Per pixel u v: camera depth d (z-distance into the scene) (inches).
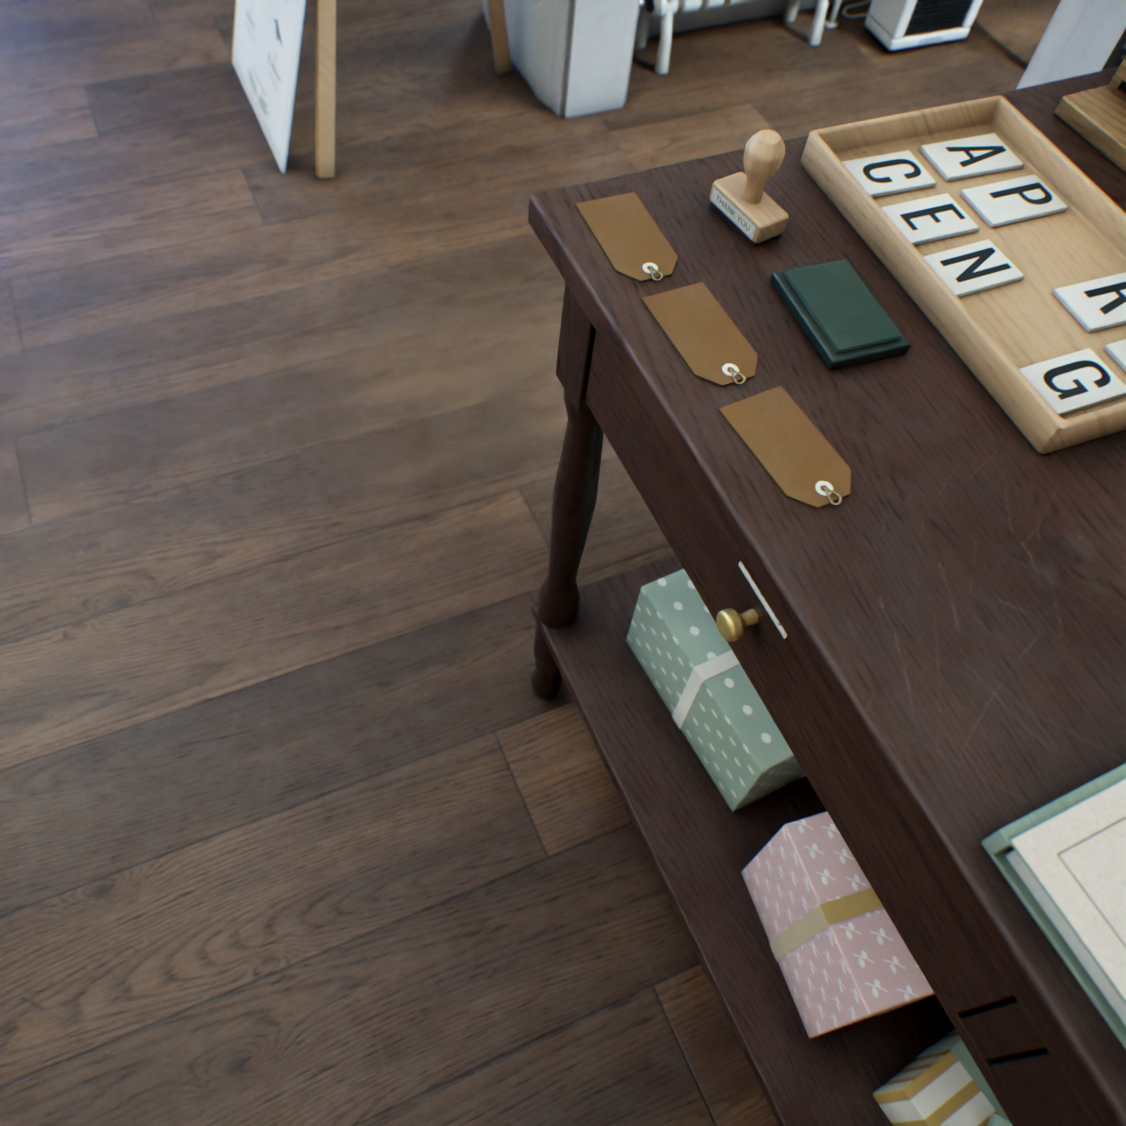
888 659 20.31
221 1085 42.62
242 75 81.81
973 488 22.96
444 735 52.08
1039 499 22.92
